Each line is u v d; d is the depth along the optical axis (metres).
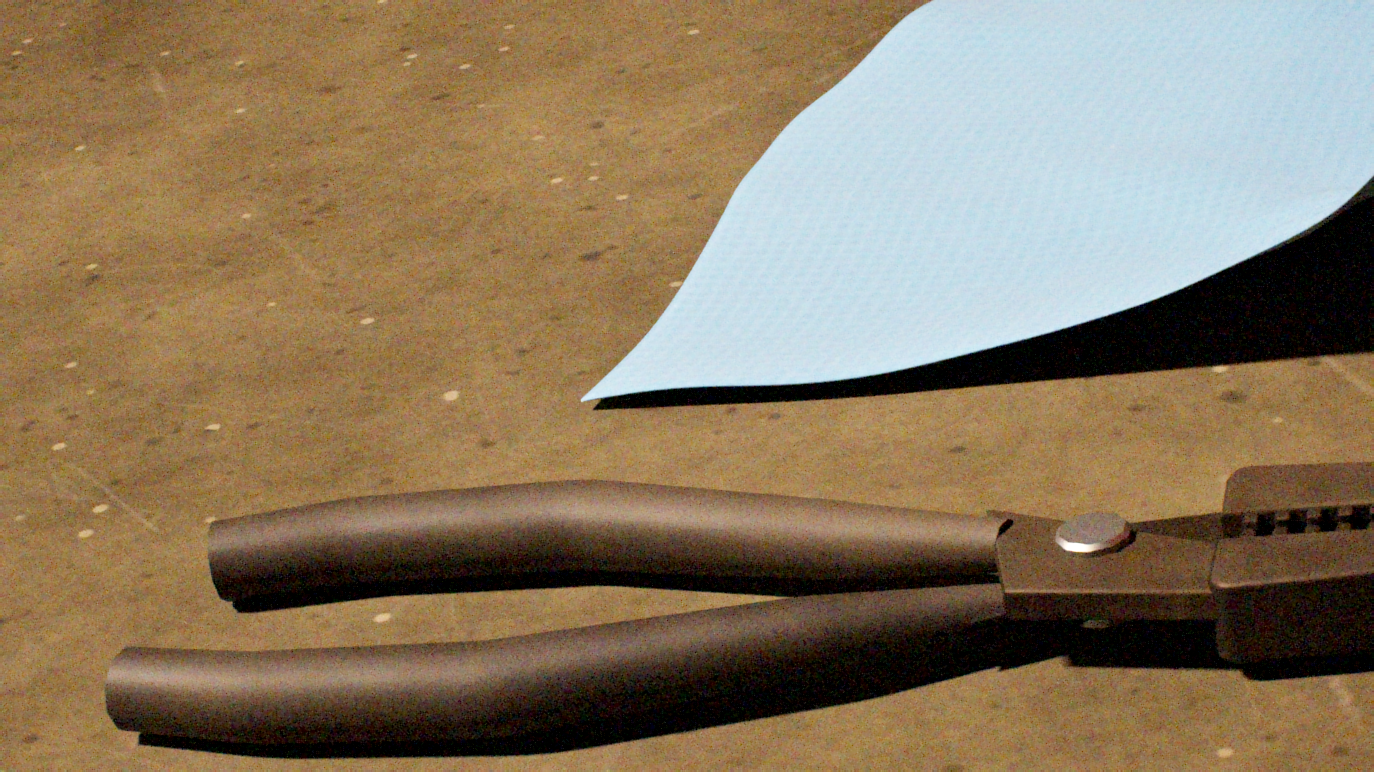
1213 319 0.506
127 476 0.526
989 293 0.527
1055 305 0.508
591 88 0.652
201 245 0.613
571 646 0.422
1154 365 0.495
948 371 0.506
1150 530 0.432
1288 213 0.515
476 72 0.674
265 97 0.685
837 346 0.517
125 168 0.661
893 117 0.606
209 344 0.569
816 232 0.562
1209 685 0.410
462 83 0.669
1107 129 0.583
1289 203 0.520
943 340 0.506
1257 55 0.600
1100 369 0.497
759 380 0.507
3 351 0.584
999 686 0.420
